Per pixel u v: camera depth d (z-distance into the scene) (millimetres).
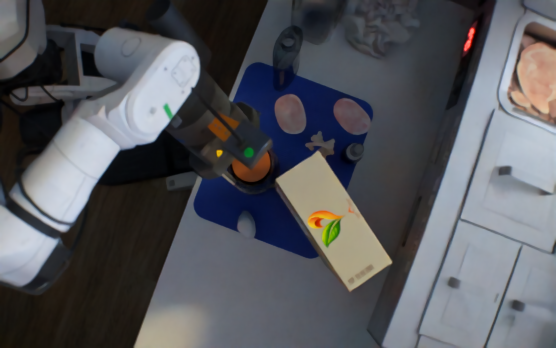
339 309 941
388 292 715
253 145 544
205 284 946
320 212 635
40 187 445
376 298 943
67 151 460
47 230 454
